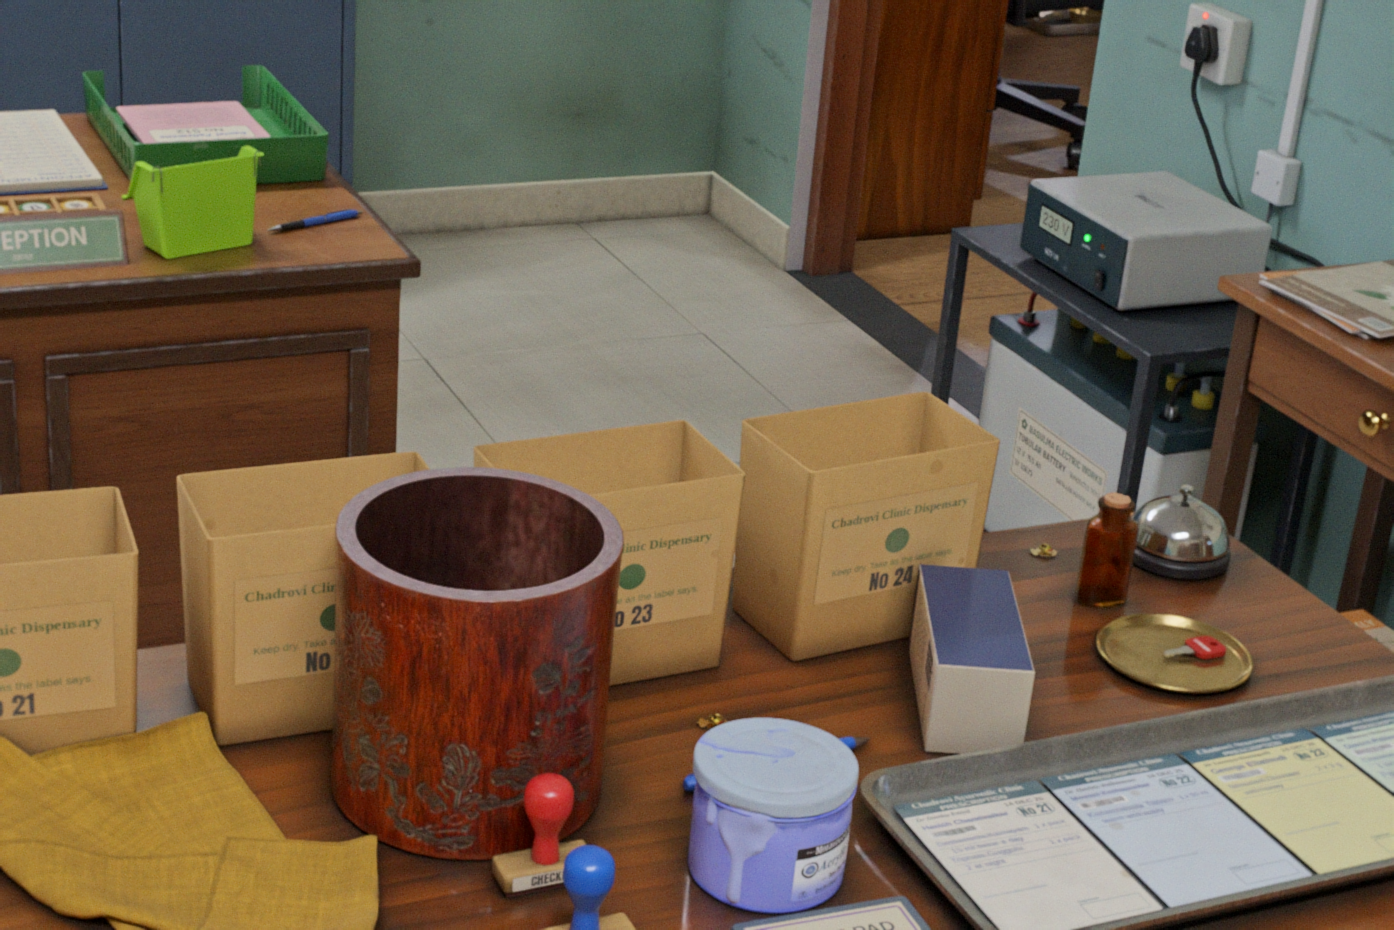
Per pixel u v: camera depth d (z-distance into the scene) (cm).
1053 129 636.0
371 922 124.9
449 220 515.5
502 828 134.3
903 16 513.6
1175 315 338.4
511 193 519.2
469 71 503.5
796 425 162.9
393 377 284.4
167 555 281.5
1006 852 139.3
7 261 260.7
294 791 140.2
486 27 500.9
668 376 448.6
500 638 128.3
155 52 426.0
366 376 281.9
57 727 138.2
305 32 436.4
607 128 523.4
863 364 462.6
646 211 535.7
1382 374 279.7
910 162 530.5
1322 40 340.0
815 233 504.2
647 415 430.1
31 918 126.6
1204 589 175.5
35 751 138.4
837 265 510.1
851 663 160.4
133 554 134.9
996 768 147.2
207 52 430.1
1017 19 577.3
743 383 448.3
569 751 134.8
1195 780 148.7
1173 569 176.0
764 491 159.1
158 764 141.3
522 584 144.0
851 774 132.6
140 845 133.0
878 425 166.7
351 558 130.0
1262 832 143.6
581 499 139.4
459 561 143.6
